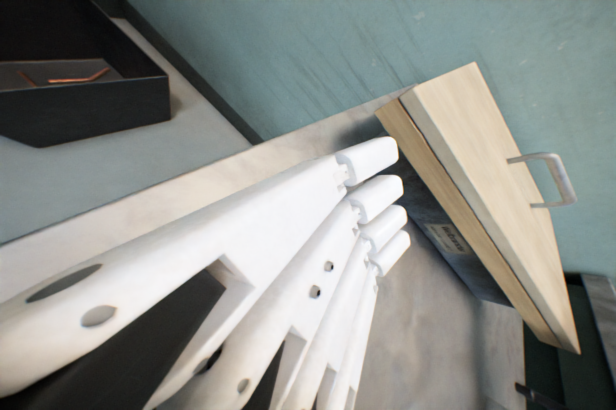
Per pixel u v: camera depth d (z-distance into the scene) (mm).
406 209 216
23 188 519
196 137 804
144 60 541
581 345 372
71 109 475
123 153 656
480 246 163
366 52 370
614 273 414
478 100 210
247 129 859
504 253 154
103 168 619
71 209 559
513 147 290
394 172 185
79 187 579
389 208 78
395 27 319
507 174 203
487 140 185
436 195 149
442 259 247
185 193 101
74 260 74
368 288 61
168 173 717
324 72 450
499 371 264
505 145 246
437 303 215
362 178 53
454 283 250
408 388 159
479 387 224
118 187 628
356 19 341
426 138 120
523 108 304
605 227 361
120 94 507
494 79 299
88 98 469
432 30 297
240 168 121
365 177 54
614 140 275
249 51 529
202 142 813
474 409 207
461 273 248
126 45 534
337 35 377
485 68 295
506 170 206
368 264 61
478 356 240
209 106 868
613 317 368
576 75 253
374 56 368
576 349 194
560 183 206
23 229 503
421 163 136
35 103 414
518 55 268
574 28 229
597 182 320
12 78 552
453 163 122
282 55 479
